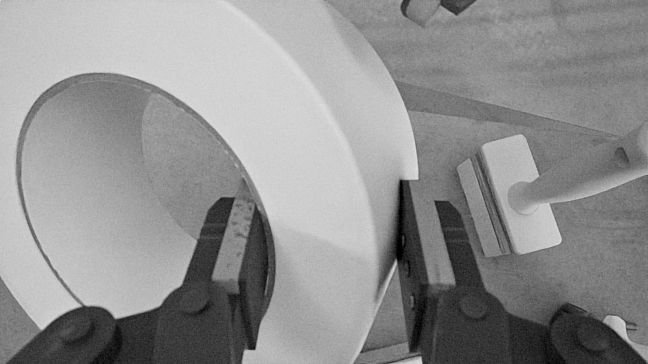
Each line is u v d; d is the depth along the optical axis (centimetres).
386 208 10.8
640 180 42.6
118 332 8.2
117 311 14.6
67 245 14.7
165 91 10.5
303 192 10.1
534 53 115.8
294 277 11.0
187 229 41.7
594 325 8.2
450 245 10.5
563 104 113.3
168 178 42.5
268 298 11.6
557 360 7.8
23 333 40.0
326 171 9.8
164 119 43.6
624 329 31.9
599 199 42.2
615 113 112.9
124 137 16.7
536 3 118.3
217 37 9.5
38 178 13.7
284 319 11.6
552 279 40.9
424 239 10.1
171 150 43.0
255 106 9.8
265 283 11.8
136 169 17.6
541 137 43.3
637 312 40.4
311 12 11.9
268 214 10.7
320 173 9.8
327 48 10.9
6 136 12.7
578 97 113.6
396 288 40.7
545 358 8.2
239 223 10.5
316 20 11.7
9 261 14.7
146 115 43.6
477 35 116.7
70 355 7.6
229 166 42.7
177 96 10.4
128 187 17.2
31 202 13.7
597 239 41.5
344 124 9.6
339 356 11.4
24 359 7.6
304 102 9.4
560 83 114.3
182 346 7.8
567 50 116.0
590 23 117.3
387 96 12.7
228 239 10.0
